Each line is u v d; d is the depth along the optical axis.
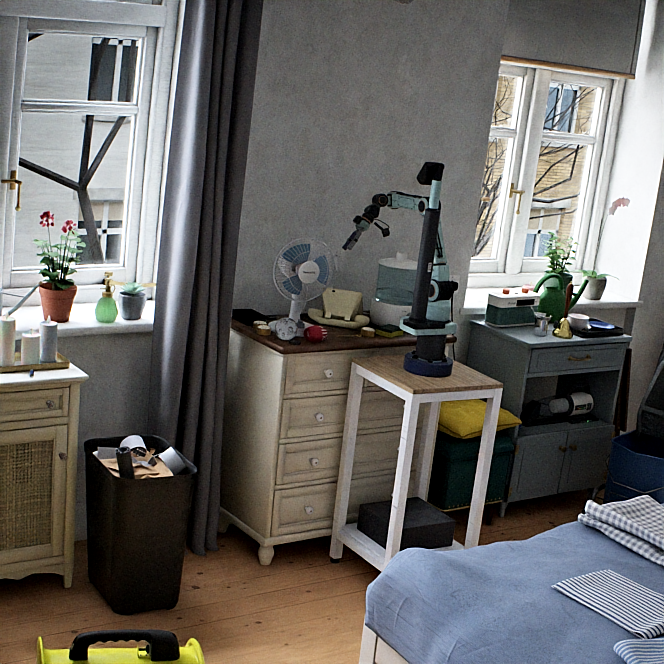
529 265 5.922
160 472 3.988
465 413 5.016
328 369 4.385
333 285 4.783
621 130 5.935
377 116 4.664
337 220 4.718
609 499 5.270
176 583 4.088
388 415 4.671
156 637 3.007
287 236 4.599
